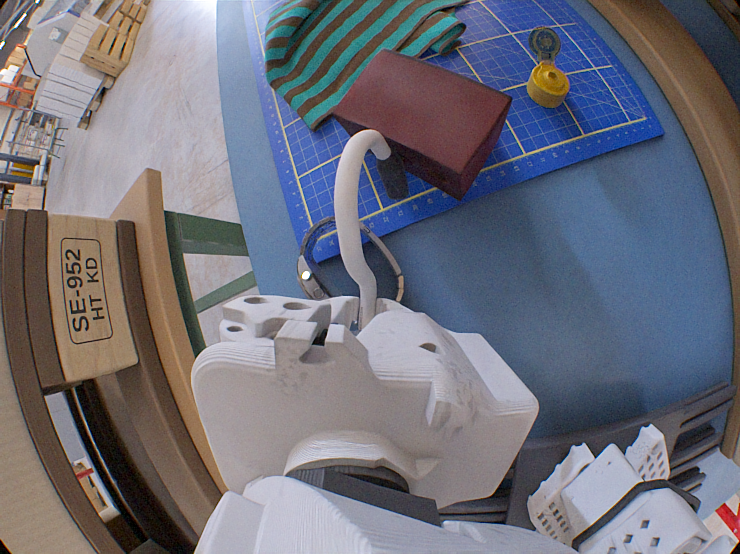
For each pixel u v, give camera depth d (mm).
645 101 108
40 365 89
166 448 180
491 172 150
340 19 156
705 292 100
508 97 99
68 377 109
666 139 107
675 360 110
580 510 69
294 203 189
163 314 196
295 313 54
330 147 180
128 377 193
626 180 123
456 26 140
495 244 153
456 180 120
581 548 51
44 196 2714
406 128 114
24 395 68
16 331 76
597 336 133
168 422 179
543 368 145
